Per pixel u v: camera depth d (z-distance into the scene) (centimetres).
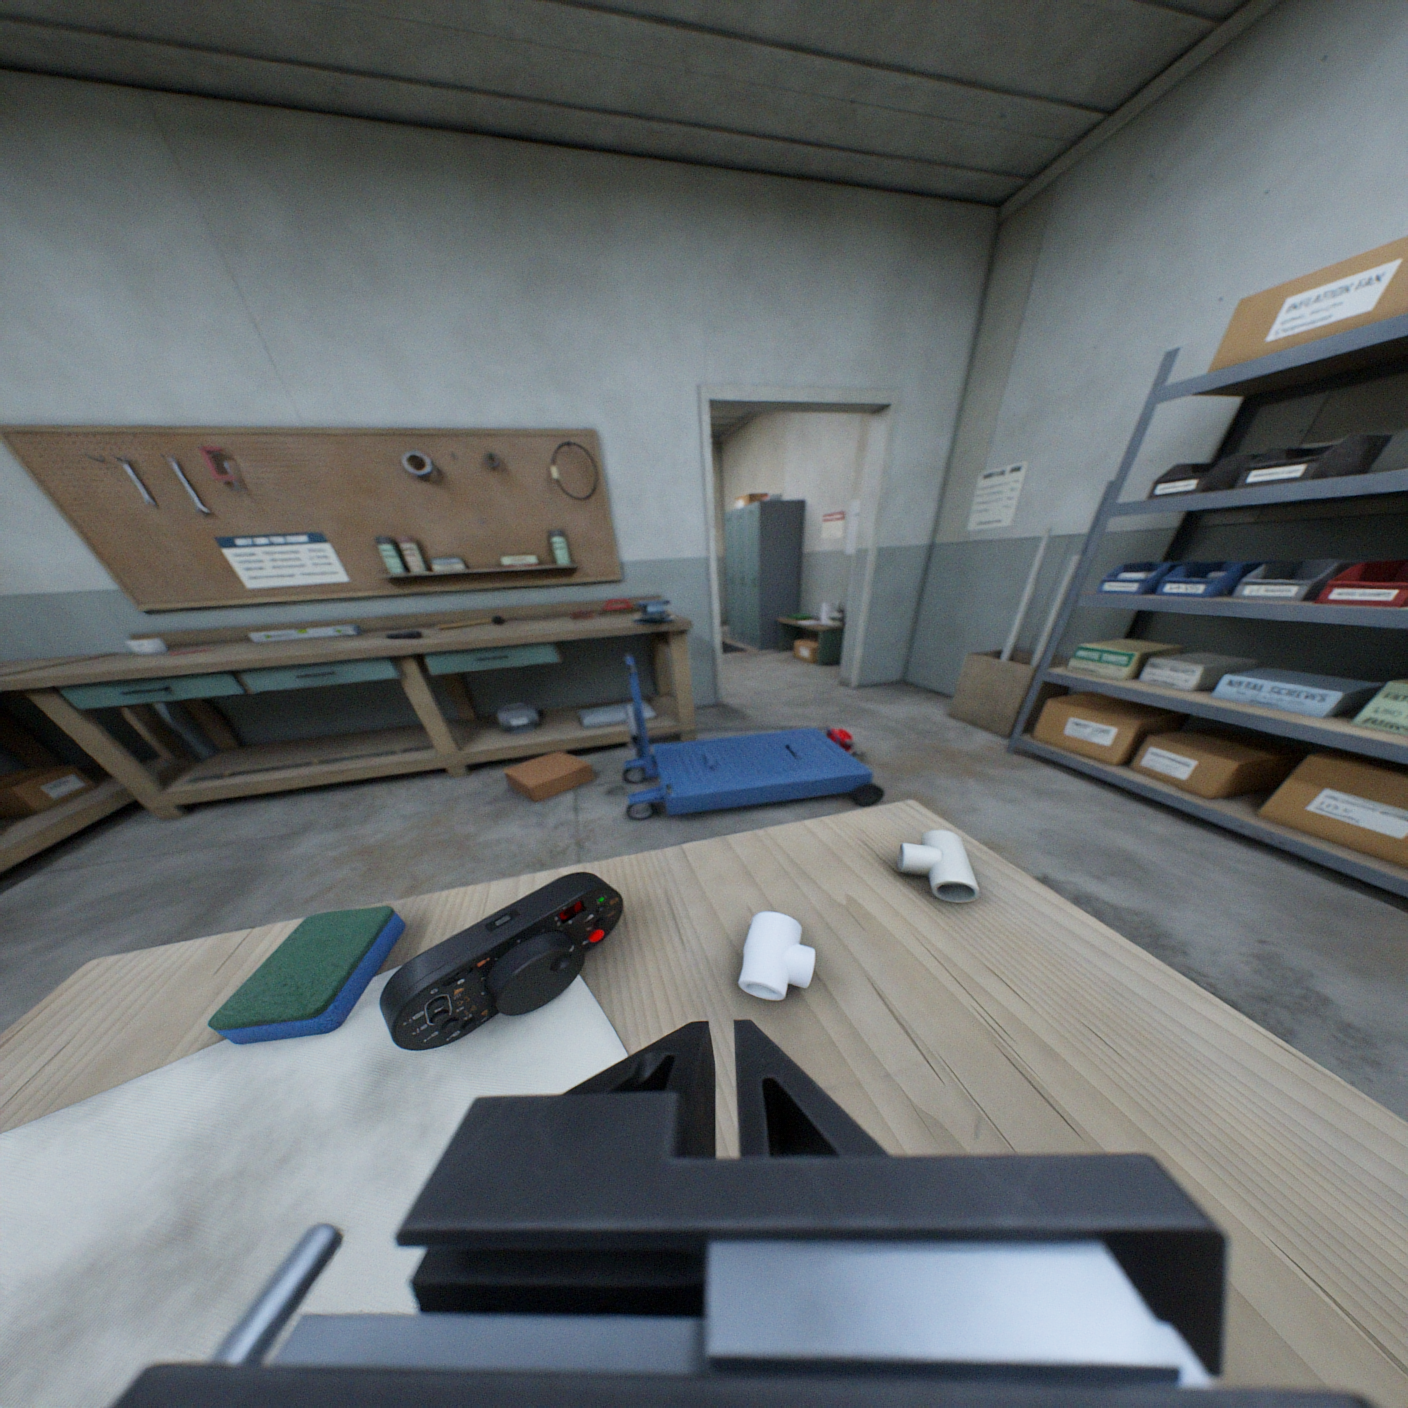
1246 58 129.5
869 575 277.7
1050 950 30.1
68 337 152.7
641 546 235.8
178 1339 16.4
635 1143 5.6
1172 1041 24.3
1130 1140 20.4
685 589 254.2
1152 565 162.6
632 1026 26.7
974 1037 25.0
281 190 147.6
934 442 245.2
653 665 274.7
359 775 203.5
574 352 187.7
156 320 155.5
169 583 192.8
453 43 126.0
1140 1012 25.9
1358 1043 84.6
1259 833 133.4
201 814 195.6
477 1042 26.2
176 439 170.3
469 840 165.2
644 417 205.9
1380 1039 85.1
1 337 149.3
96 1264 18.4
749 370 206.4
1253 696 134.6
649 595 250.8
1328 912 113.6
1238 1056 23.4
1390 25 109.1
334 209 152.4
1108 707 176.6
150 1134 22.6
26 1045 27.6
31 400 158.0
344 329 167.8
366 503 195.1
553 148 157.3
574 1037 26.1
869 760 210.3
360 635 210.0
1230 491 122.8
